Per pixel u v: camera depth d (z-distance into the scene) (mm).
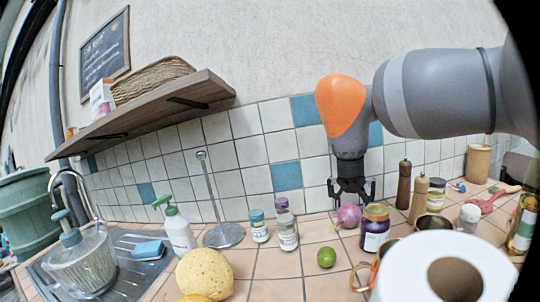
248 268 372
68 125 740
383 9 368
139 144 618
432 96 120
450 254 54
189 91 360
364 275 260
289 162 534
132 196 690
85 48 593
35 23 558
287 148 525
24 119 950
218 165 577
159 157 613
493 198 198
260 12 460
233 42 502
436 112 124
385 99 187
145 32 536
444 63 100
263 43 488
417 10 325
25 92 865
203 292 244
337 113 332
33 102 833
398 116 177
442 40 328
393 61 168
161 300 285
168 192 641
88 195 620
